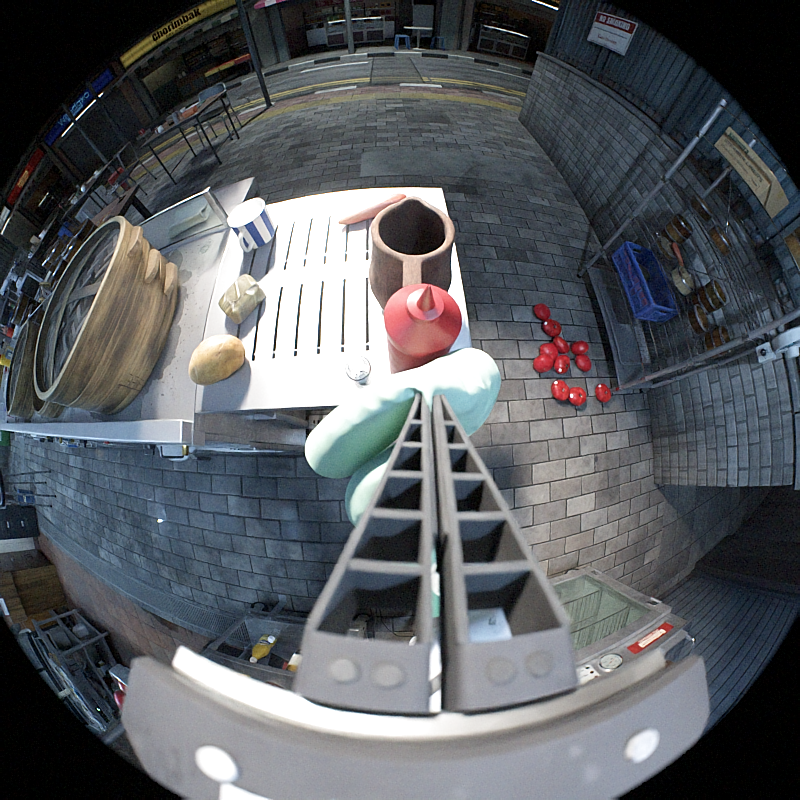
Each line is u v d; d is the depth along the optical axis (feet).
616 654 1.274
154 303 1.333
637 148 2.483
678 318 3.217
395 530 0.195
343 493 4.063
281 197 5.172
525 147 5.804
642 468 4.110
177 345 1.531
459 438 0.295
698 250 2.264
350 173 5.296
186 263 1.661
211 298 1.594
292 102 6.653
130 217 5.529
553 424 4.263
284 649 2.938
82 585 3.146
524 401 4.323
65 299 0.826
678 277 2.358
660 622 1.362
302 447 3.771
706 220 1.517
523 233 4.977
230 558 3.800
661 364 3.871
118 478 3.955
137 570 3.569
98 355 0.970
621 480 4.080
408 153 5.479
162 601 3.491
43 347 0.870
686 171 1.663
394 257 1.006
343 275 1.607
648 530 3.870
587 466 4.135
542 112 4.809
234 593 3.673
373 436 0.526
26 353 1.116
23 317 1.258
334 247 1.649
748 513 3.658
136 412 1.442
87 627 2.402
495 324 4.553
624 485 4.059
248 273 1.625
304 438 3.852
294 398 1.471
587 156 4.121
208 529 3.888
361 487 0.575
